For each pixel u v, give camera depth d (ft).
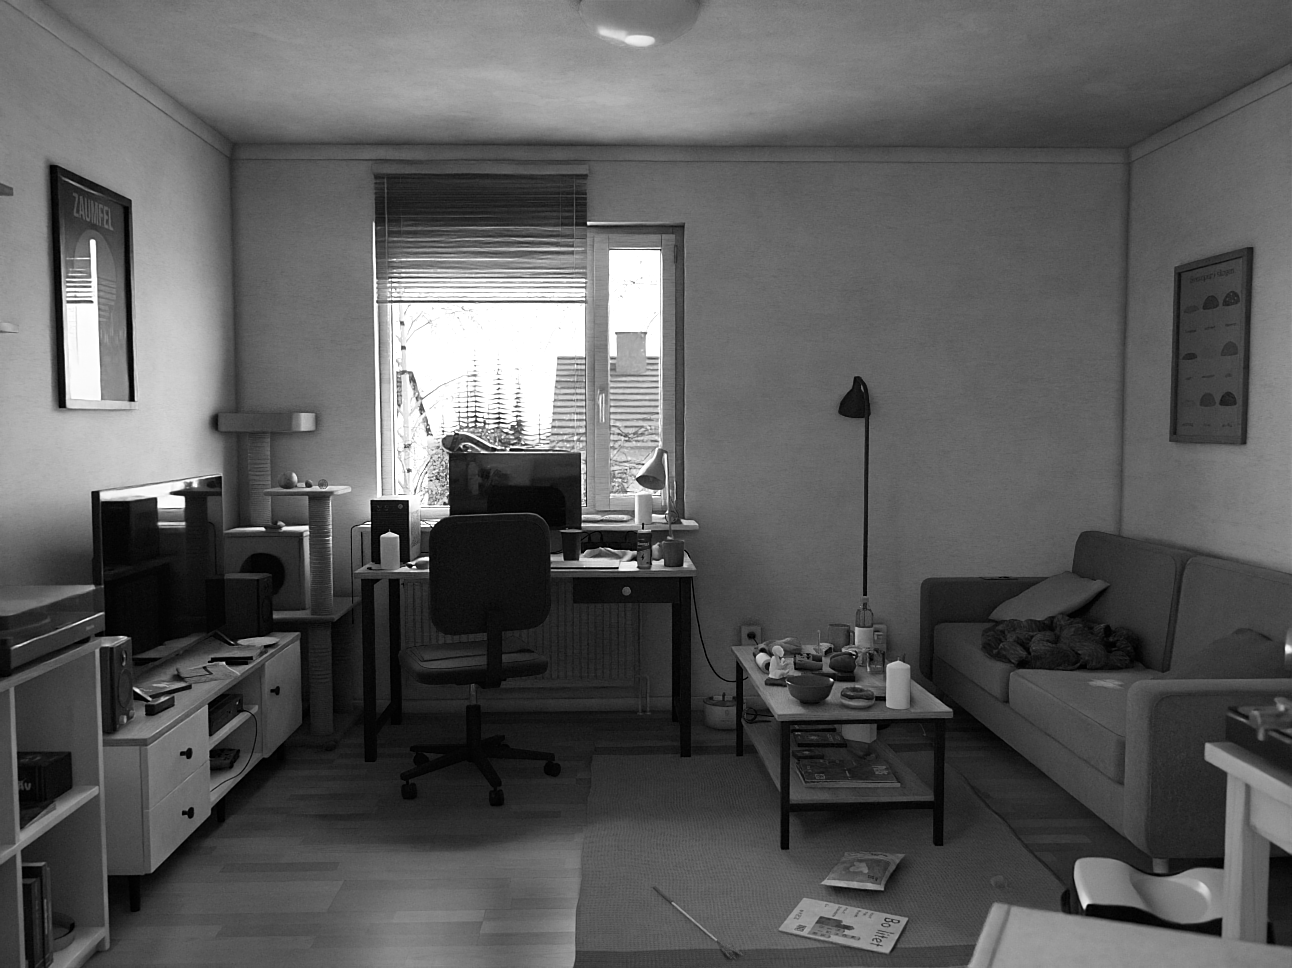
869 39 11.185
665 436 16.063
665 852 10.737
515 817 11.735
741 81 12.558
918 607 16.114
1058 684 11.689
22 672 7.519
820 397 15.868
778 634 16.079
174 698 10.264
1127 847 10.871
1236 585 11.413
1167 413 14.741
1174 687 9.299
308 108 13.597
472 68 12.072
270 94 13.012
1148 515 15.270
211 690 10.868
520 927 9.185
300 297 15.558
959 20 10.660
